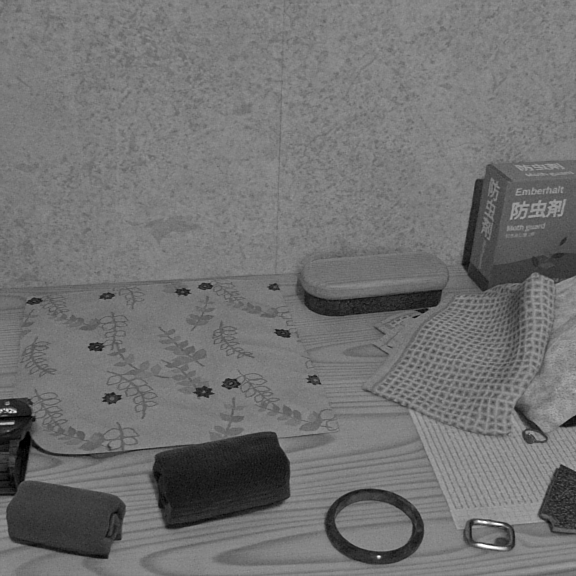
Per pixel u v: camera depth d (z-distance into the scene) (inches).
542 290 27.40
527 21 30.91
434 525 22.38
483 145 33.53
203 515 21.30
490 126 33.11
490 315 29.91
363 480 23.93
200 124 31.10
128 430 25.30
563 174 32.00
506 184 31.28
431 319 30.26
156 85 30.00
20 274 33.30
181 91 30.28
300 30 29.75
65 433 25.11
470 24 30.63
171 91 30.22
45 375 27.79
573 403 25.25
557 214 32.53
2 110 29.54
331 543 21.71
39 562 20.78
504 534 22.12
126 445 24.67
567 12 30.95
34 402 26.51
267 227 34.00
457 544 21.77
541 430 26.13
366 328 31.44
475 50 31.23
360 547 21.61
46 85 29.32
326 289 31.34
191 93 30.39
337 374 28.68
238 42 29.63
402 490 23.59
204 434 25.27
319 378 28.44
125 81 29.73
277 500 22.01
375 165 33.25
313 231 34.46
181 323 30.97
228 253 34.37
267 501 21.85
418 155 33.31
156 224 33.09
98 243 33.13
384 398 27.51
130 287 33.39
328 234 34.65
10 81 29.02
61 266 33.41
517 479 24.06
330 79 30.96
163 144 31.30
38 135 30.28
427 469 24.42
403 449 25.21
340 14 29.66
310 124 31.83
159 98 30.29
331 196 33.70
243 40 29.62
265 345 29.77
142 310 31.73
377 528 22.24
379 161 33.18
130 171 31.67
